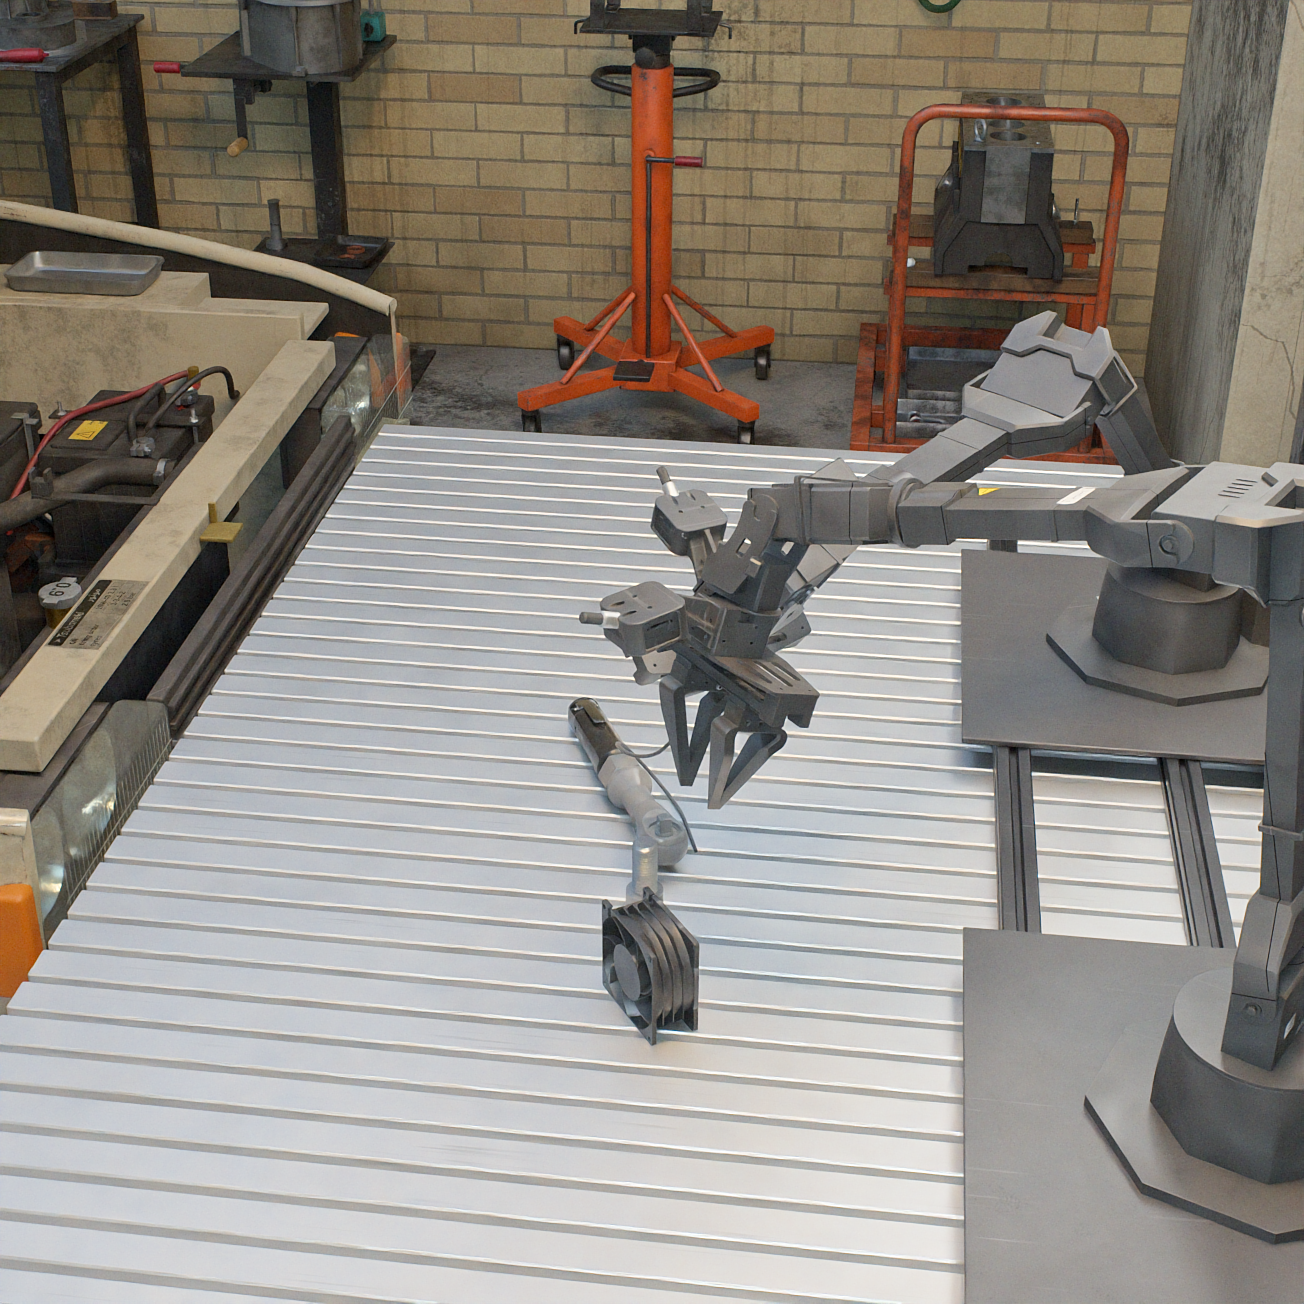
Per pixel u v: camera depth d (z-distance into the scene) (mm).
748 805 1733
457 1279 1252
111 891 1620
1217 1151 1273
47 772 1981
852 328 4896
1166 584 1832
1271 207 3494
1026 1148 1304
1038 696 1816
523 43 4663
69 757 2006
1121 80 4536
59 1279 1251
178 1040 1451
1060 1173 1285
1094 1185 1275
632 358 4527
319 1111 1386
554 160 4787
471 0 4631
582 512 2242
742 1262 1266
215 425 3014
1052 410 1569
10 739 1955
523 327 5001
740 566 1352
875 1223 1295
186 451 2855
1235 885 1623
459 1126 1375
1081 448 4110
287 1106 1390
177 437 2808
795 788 1747
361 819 1702
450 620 2017
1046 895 1610
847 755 1795
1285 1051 1265
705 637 1360
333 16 4243
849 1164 1344
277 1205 1307
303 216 4933
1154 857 1658
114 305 2951
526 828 1691
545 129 4754
